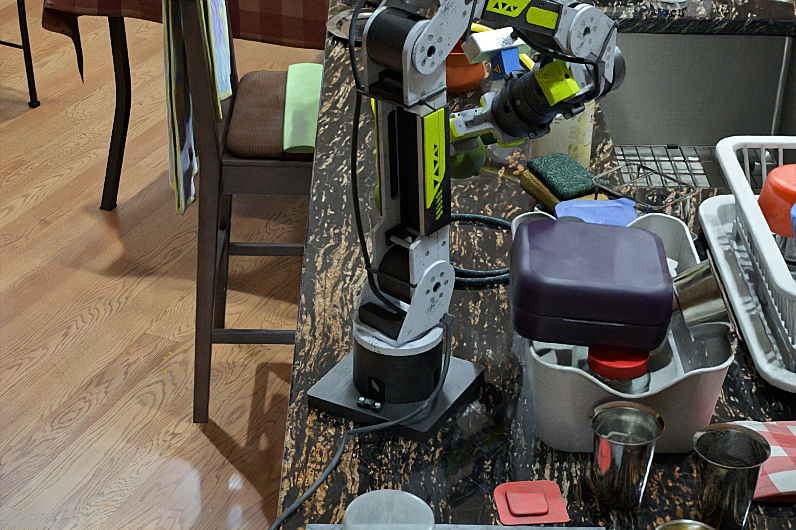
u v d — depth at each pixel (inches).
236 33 138.92
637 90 108.83
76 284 144.55
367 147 86.48
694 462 60.91
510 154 86.02
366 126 89.02
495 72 67.53
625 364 59.87
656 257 61.43
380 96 57.77
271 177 114.72
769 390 65.55
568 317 59.40
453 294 72.19
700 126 110.15
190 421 125.33
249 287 144.69
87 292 143.29
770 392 65.42
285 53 197.67
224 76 116.04
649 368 66.60
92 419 125.31
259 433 124.04
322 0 134.23
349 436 62.01
